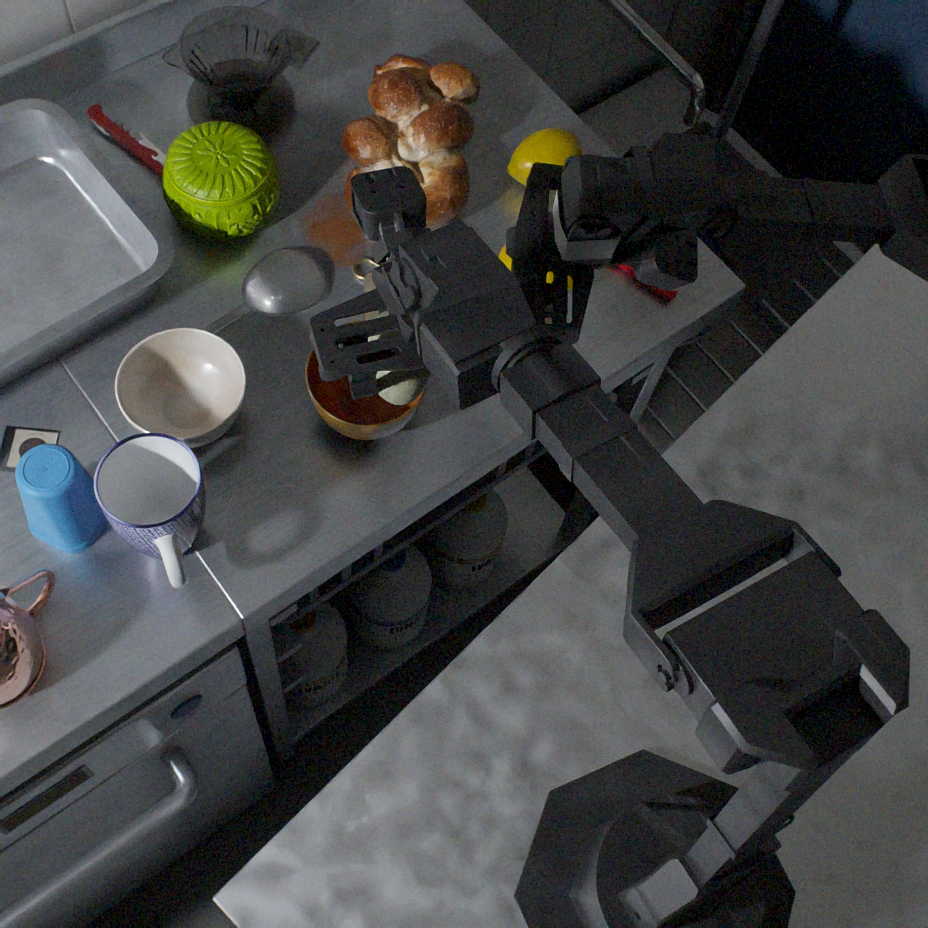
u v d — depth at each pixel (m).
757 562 0.574
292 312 1.136
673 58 1.592
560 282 0.905
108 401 1.080
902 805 0.938
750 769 0.941
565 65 1.907
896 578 1.027
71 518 0.967
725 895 0.764
